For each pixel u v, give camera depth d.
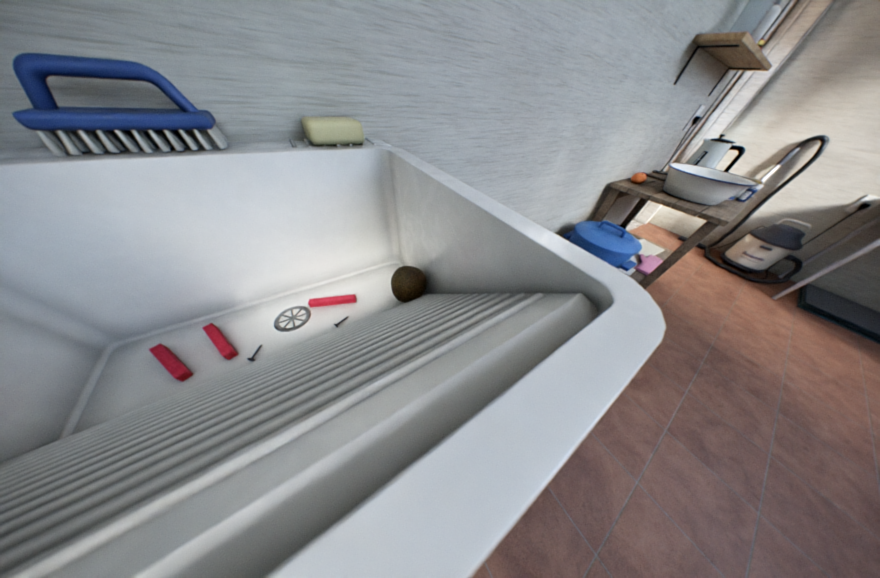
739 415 0.909
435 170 0.286
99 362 0.304
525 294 0.191
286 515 0.064
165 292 0.322
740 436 0.848
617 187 1.090
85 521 0.076
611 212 1.493
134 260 0.281
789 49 1.390
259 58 0.282
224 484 0.076
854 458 0.815
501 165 0.640
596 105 0.699
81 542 0.065
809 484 0.745
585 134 0.766
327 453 0.075
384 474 0.074
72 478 0.116
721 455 0.794
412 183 0.321
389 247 0.503
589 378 0.088
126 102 0.250
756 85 1.535
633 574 0.572
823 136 1.432
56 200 0.219
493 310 0.168
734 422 0.886
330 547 0.051
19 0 0.188
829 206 1.516
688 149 1.915
